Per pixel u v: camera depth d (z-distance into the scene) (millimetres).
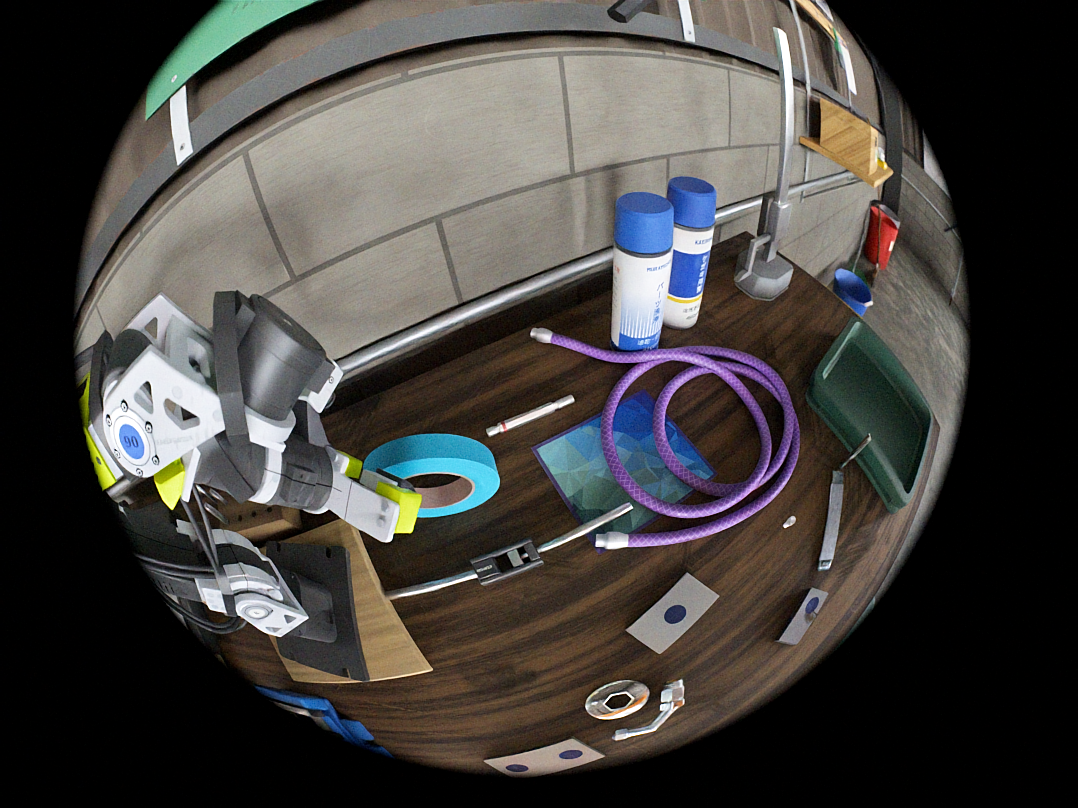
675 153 582
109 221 160
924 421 232
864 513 229
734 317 519
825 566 207
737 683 137
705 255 433
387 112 355
